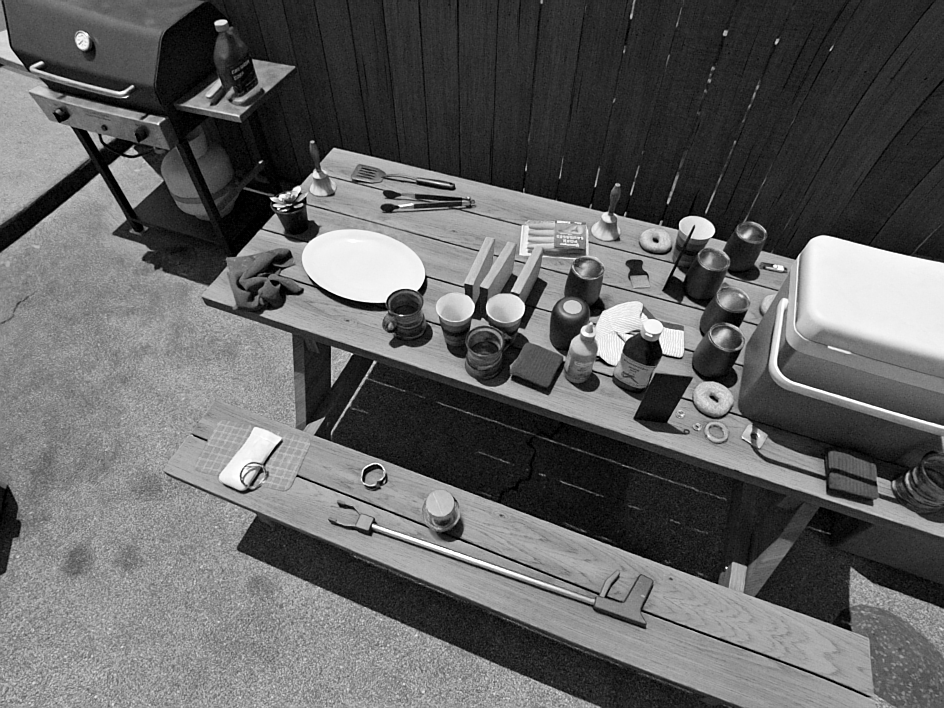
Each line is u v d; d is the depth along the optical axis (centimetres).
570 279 136.4
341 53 220.7
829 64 161.8
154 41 186.5
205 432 159.4
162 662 163.6
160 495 194.3
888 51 156.0
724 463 117.3
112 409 214.7
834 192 189.8
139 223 270.5
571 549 139.3
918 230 189.1
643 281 146.9
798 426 118.8
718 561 179.4
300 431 159.3
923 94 160.7
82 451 204.3
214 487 149.8
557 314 127.0
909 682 155.4
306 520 144.3
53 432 209.0
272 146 275.8
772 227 209.7
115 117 201.3
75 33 194.6
